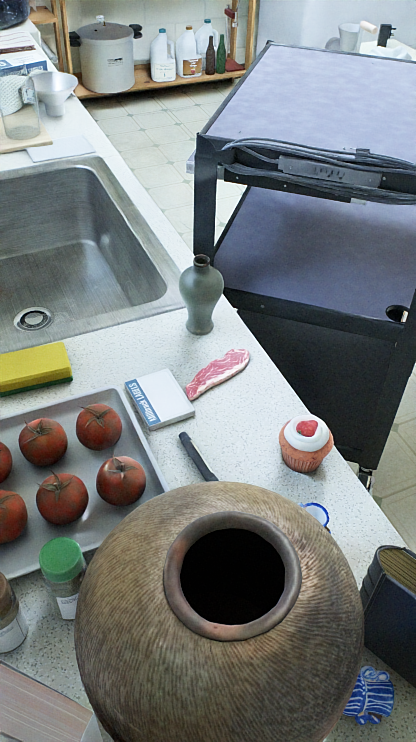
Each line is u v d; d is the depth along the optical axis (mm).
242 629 500
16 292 1488
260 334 2181
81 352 1054
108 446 891
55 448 858
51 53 2438
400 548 640
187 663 491
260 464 898
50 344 1022
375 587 642
